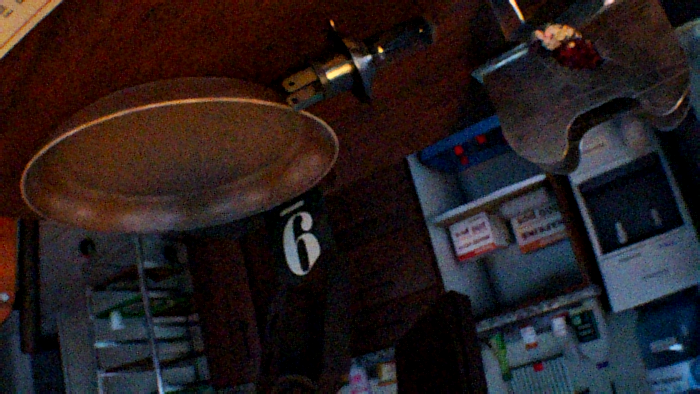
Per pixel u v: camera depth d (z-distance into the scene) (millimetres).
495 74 355
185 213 440
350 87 283
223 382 2220
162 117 315
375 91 363
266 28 271
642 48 300
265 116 346
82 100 285
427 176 1974
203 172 404
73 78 264
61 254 2778
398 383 156
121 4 225
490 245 1803
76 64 254
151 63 272
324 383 113
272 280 2140
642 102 297
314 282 139
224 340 2245
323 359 113
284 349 120
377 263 1889
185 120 325
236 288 2242
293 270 453
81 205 379
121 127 312
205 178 415
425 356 147
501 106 350
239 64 295
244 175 429
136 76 279
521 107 342
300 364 119
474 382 127
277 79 320
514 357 2046
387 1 274
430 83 371
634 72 302
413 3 280
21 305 483
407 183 1865
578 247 1523
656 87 293
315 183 412
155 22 243
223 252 2311
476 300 1925
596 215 1719
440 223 1833
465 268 1948
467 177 2244
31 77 252
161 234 2873
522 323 1599
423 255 1796
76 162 337
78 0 215
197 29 257
